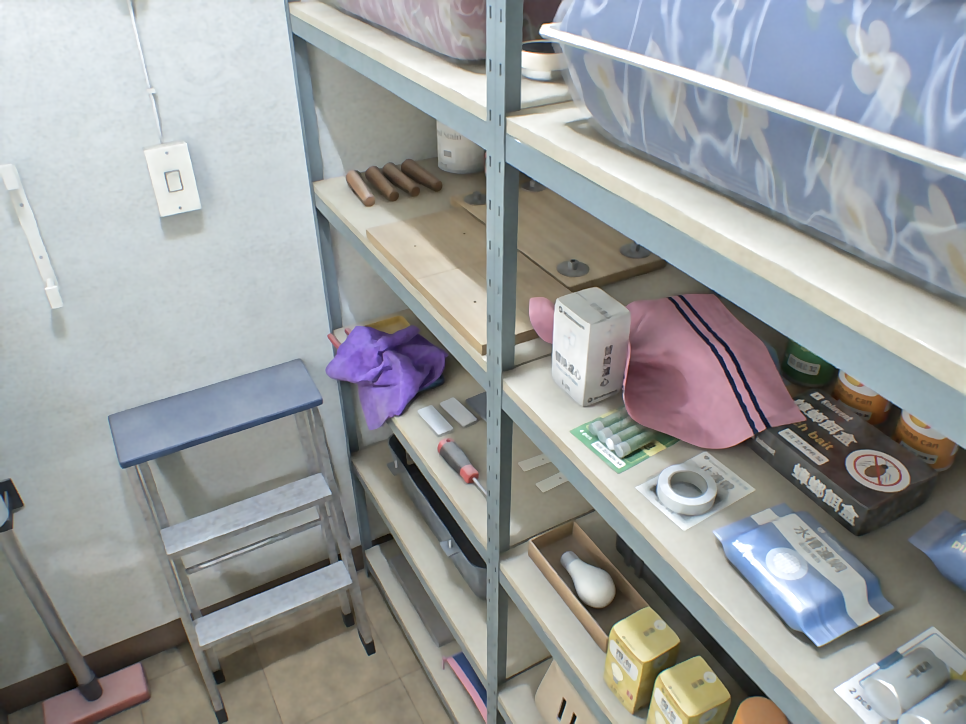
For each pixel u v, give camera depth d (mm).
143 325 1484
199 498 1767
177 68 1278
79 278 1376
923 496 754
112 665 1897
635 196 612
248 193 1453
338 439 1887
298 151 1460
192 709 1827
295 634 2003
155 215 1387
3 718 1768
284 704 1839
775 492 782
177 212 1368
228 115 1360
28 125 1210
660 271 1172
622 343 873
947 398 417
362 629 1916
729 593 679
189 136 1345
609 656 948
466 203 1345
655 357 902
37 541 1610
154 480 1680
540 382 941
